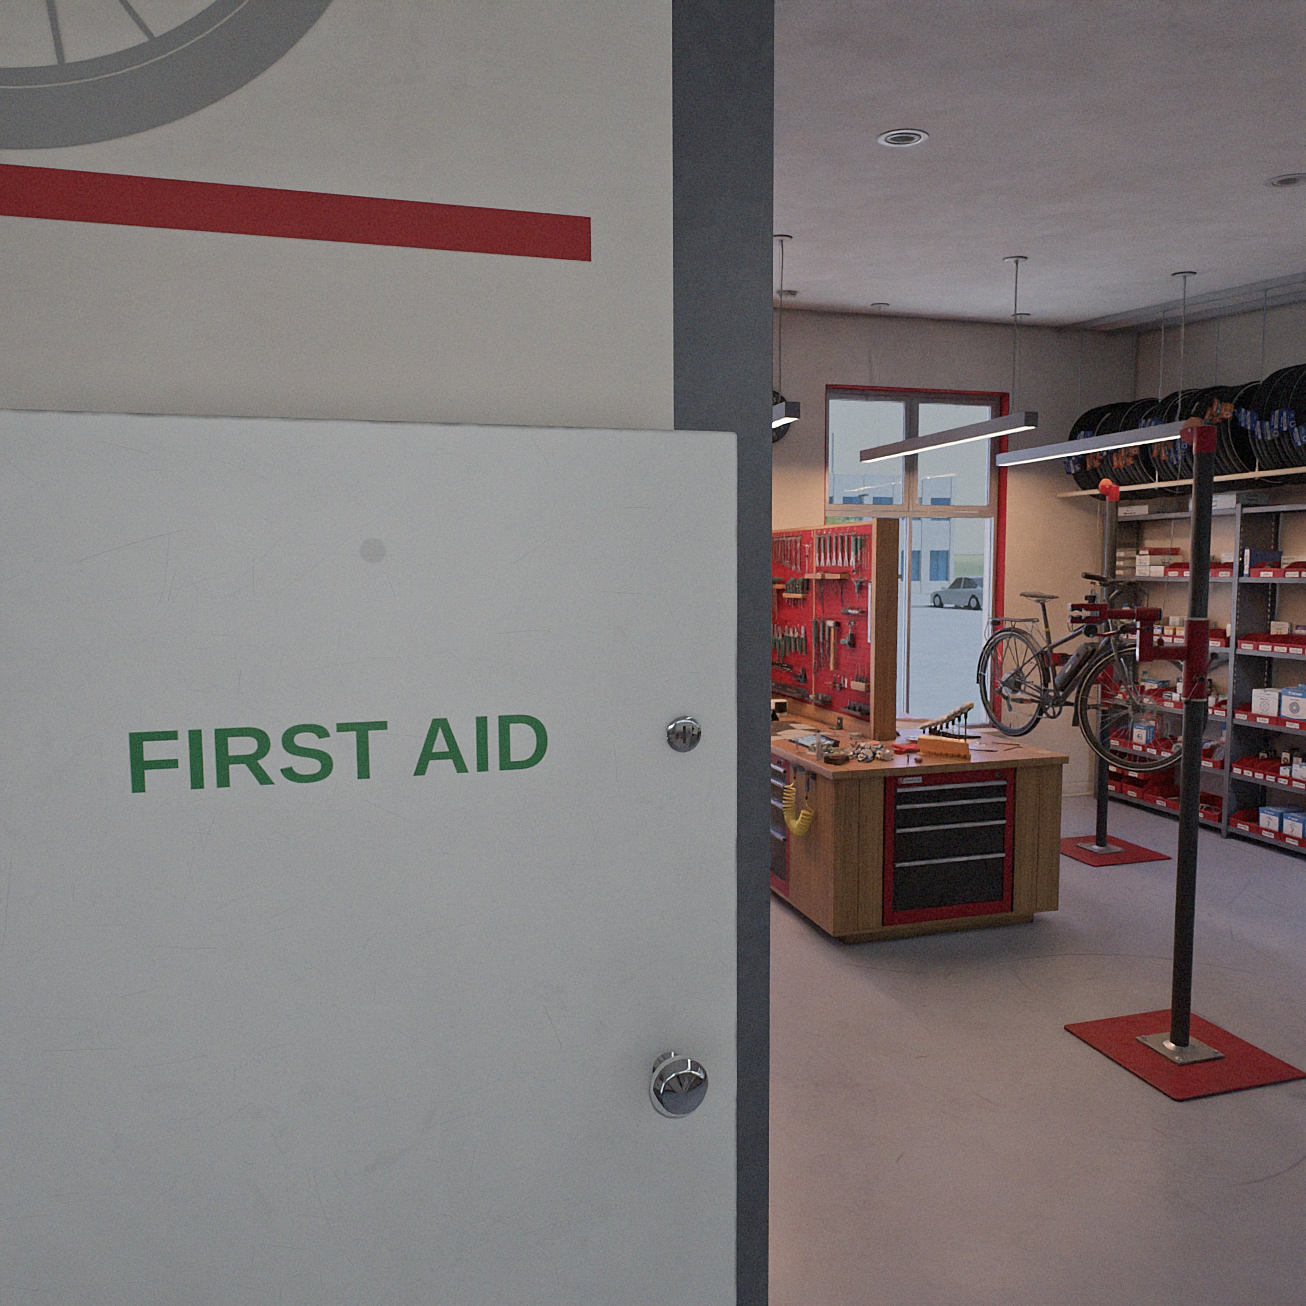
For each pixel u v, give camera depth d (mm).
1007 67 2949
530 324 694
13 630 481
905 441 6414
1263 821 6407
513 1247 577
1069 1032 3926
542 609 550
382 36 653
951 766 4843
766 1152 990
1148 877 5863
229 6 627
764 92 900
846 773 4692
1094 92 3122
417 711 536
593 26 689
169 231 628
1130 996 4250
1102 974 4480
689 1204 605
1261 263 5378
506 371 692
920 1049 3796
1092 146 3608
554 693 556
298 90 642
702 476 569
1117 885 5721
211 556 502
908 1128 3263
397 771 536
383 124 657
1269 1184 2957
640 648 567
